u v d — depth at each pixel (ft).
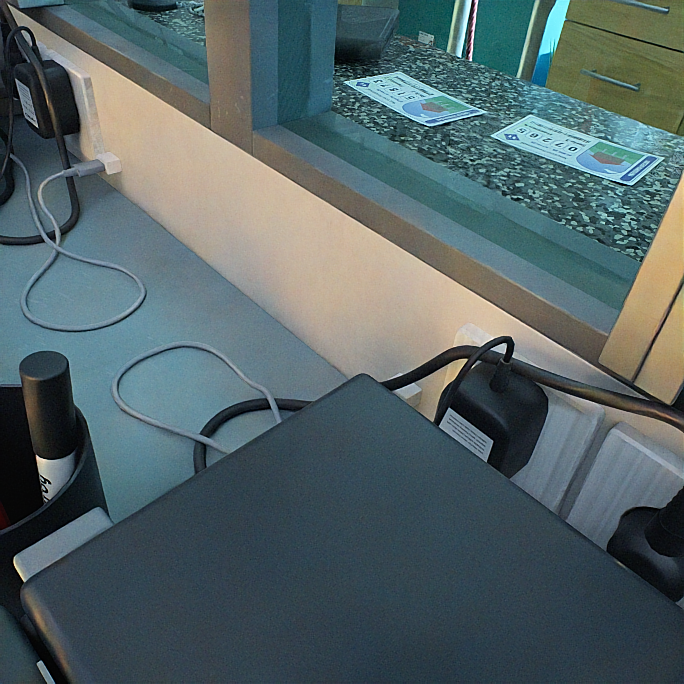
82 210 1.956
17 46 2.116
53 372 0.781
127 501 1.182
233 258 1.681
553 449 1.051
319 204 1.314
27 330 1.521
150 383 1.417
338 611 0.596
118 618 0.576
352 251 1.292
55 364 0.792
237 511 0.669
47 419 0.810
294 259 1.464
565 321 0.971
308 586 0.612
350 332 1.410
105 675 0.540
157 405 1.368
